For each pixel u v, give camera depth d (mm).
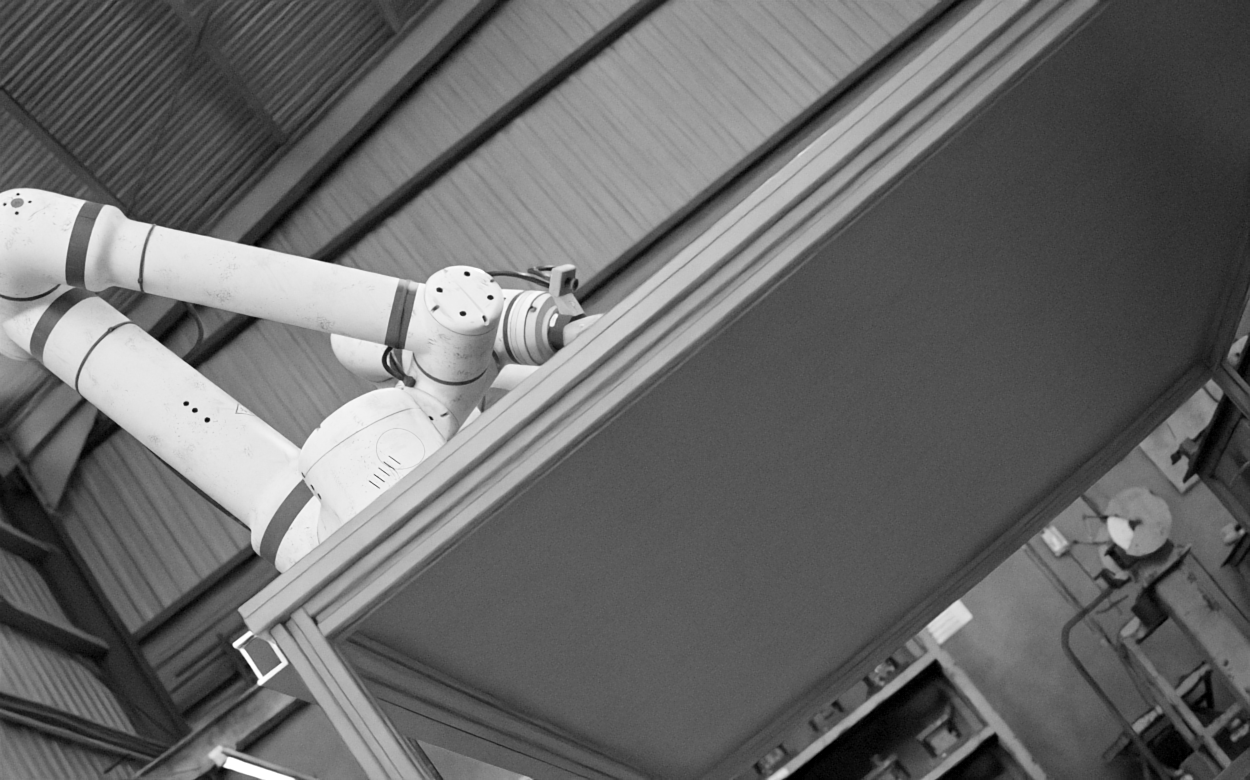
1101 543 5660
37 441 9259
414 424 1948
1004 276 1781
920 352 1807
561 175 8985
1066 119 1532
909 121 1309
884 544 2410
